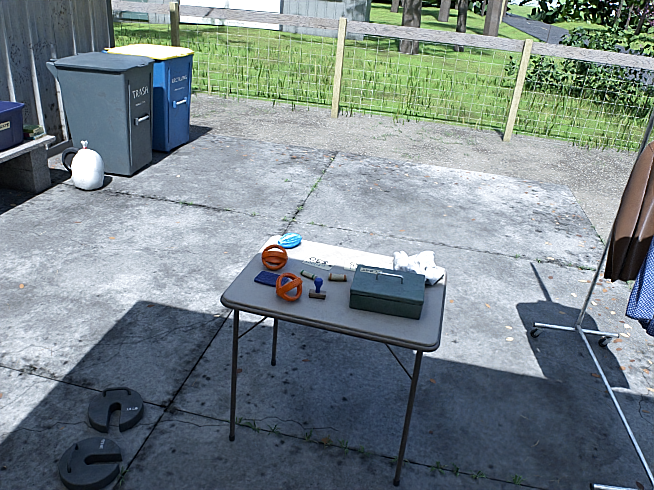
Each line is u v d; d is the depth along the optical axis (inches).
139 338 104.45
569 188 213.34
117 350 100.58
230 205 167.56
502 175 219.52
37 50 178.95
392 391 96.94
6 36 162.65
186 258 134.88
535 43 250.93
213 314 114.00
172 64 194.60
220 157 209.62
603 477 82.16
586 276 144.07
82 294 116.38
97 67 161.32
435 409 93.57
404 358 105.89
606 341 113.51
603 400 98.79
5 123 146.93
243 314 114.96
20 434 80.33
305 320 67.96
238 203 169.52
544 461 84.47
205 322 111.17
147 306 114.40
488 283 136.13
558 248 159.02
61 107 195.93
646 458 86.25
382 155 230.25
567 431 90.88
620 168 246.38
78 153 165.47
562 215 184.08
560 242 163.13
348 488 77.26
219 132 242.17
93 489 72.44
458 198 190.21
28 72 176.82
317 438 85.46
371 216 168.89
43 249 132.78
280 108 295.77
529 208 187.40
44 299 113.35
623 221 80.05
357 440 85.75
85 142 164.50
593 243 164.62
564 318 123.90
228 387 94.32
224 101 300.90
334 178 198.20
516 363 107.16
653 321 74.78
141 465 77.62
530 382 102.11
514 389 99.93
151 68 180.42
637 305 73.57
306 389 95.59
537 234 167.19
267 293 72.09
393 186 195.72
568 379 103.73
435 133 273.82
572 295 134.02
